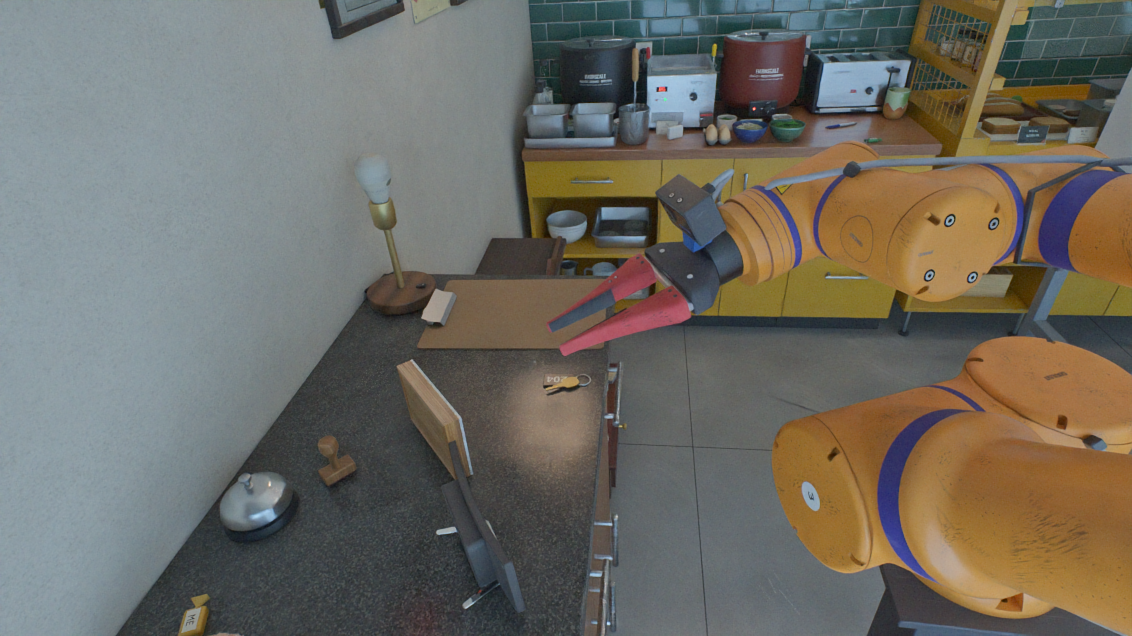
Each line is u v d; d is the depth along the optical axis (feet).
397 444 2.786
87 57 1.972
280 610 2.144
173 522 2.359
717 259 2.067
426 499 2.514
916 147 7.294
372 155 3.331
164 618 2.145
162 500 2.303
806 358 8.639
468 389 3.083
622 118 7.644
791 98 8.190
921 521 1.644
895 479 1.724
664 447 7.361
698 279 2.017
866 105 8.307
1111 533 1.235
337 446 2.547
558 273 6.352
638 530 6.404
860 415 2.041
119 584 2.127
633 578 5.952
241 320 2.722
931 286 1.694
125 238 2.118
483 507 2.464
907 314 9.405
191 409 2.436
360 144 3.809
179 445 2.378
